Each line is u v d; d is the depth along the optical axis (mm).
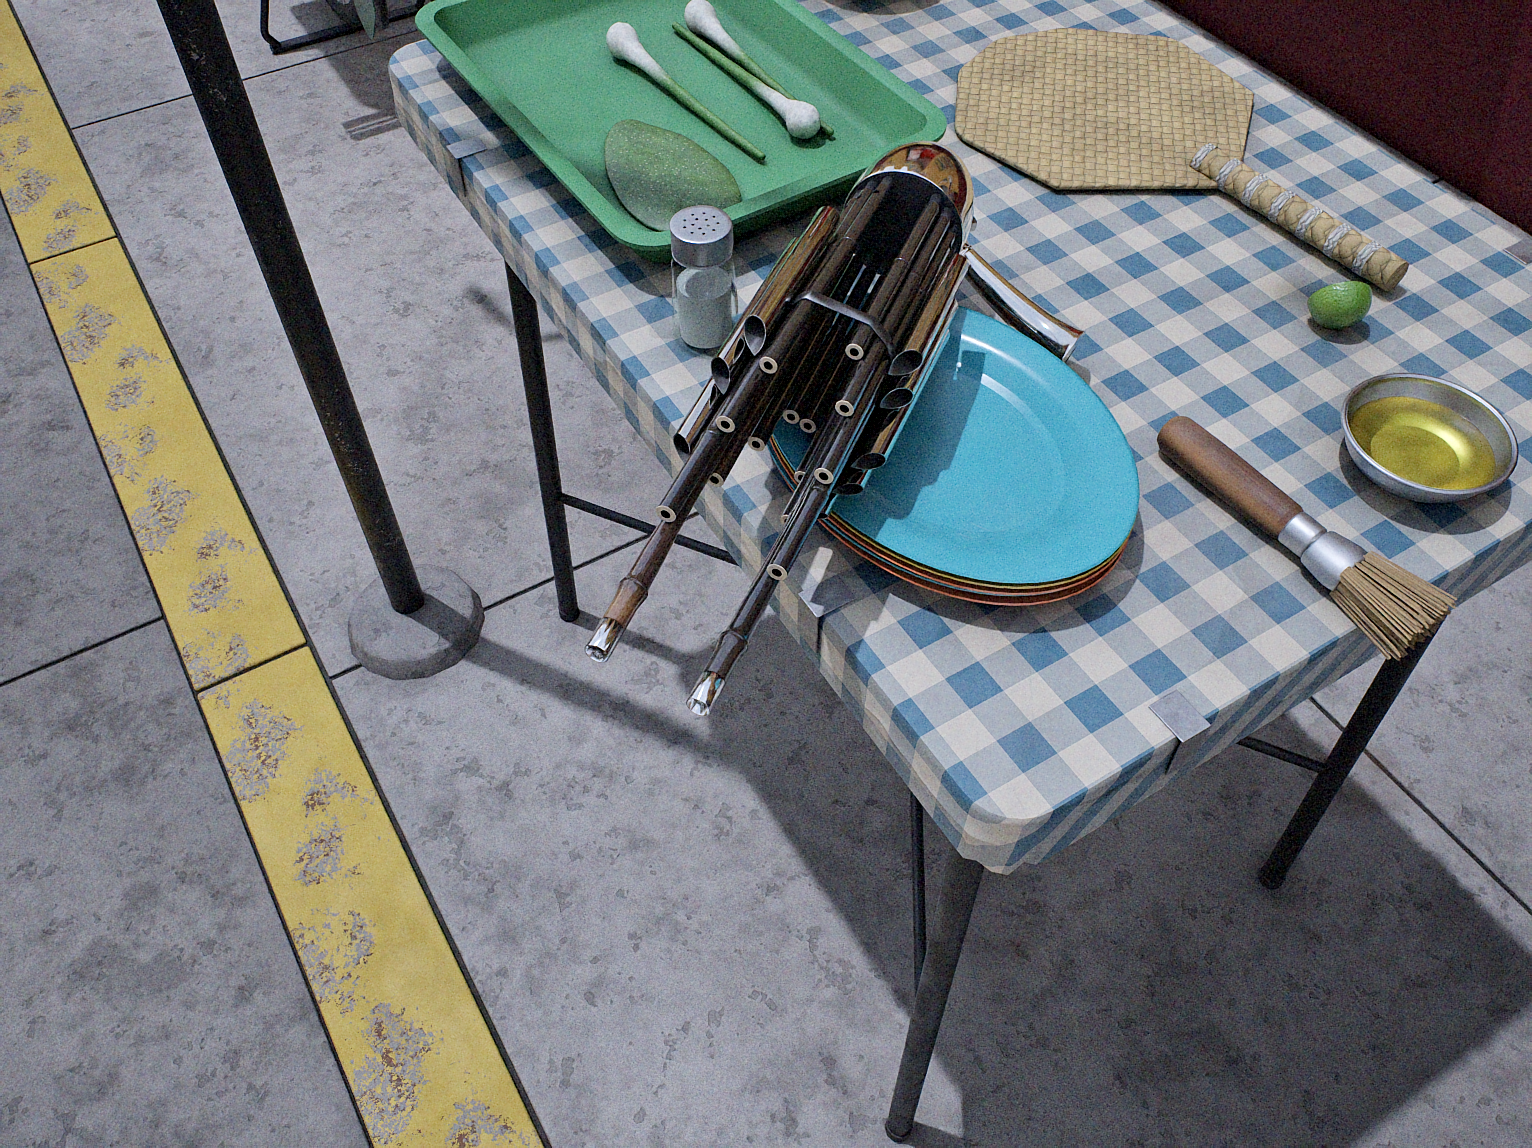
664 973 1373
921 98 956
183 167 2299
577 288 878
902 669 681
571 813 1492
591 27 1090
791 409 715
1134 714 664
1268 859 1414
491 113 1013
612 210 868
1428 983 1368
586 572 1717
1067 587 680
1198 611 706
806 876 1443
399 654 1593
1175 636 695
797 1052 1321
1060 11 1116
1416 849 1466
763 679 1610
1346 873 1447
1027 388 774
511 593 1695
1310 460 778
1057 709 666
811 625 714
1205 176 947
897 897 1428
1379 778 1524
